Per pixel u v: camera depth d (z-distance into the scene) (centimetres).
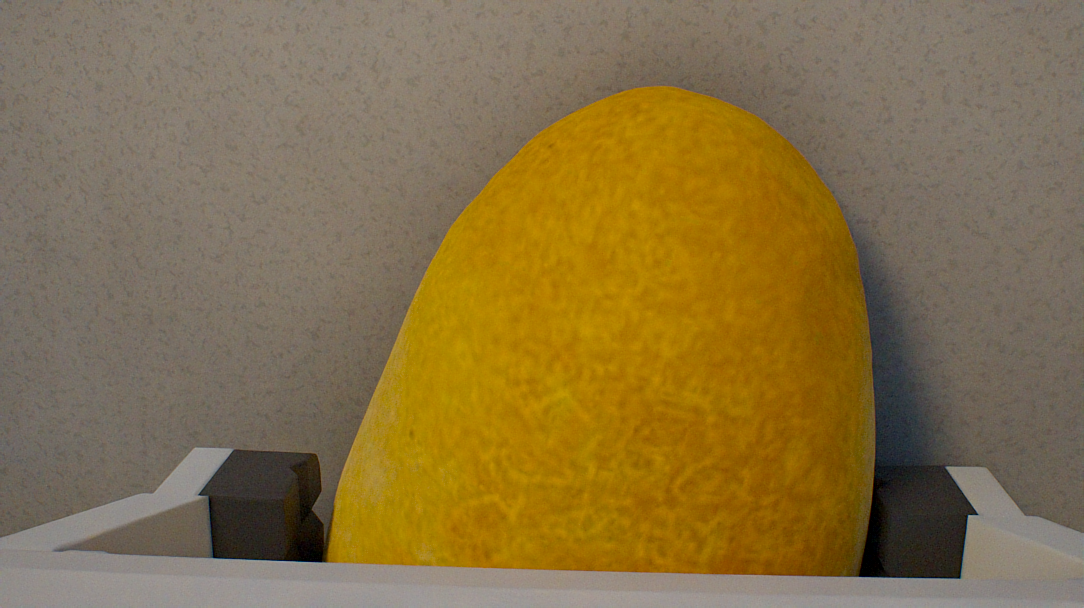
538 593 9.2
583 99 13.5
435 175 14.3
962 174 13.2
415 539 12.3
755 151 11.6
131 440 17.0
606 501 11.5
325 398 16.1
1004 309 13.8
